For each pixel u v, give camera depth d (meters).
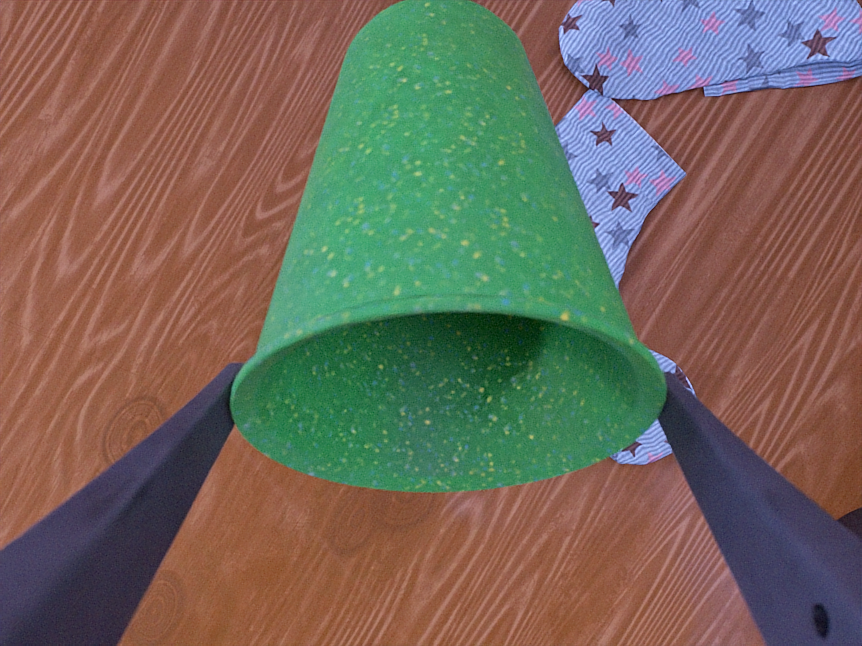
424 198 0.131
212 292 0.406
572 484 0.408
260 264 0.405
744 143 0.398
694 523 0.407
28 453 0.412
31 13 0.402
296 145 0.402
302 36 0.400
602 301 0.130
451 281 0.118
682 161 0.399
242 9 0.400
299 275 0.134
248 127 0.402
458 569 0.411
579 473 0.407
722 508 0.115
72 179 0.405
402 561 0.411
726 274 0.401
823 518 0.097
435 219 0.128
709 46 0.390
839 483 0.405
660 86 0.394
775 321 0.402
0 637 0.073
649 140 0.395
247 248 0.405
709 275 0.401
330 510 0.410
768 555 0.098
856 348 0.402
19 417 0.411
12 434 0.412
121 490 0.102
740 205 0.399
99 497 0.100
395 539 0.410
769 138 0.398
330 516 0.411
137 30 0.401
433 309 0.112
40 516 0.413
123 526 0.098
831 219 0.399
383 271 0.122
